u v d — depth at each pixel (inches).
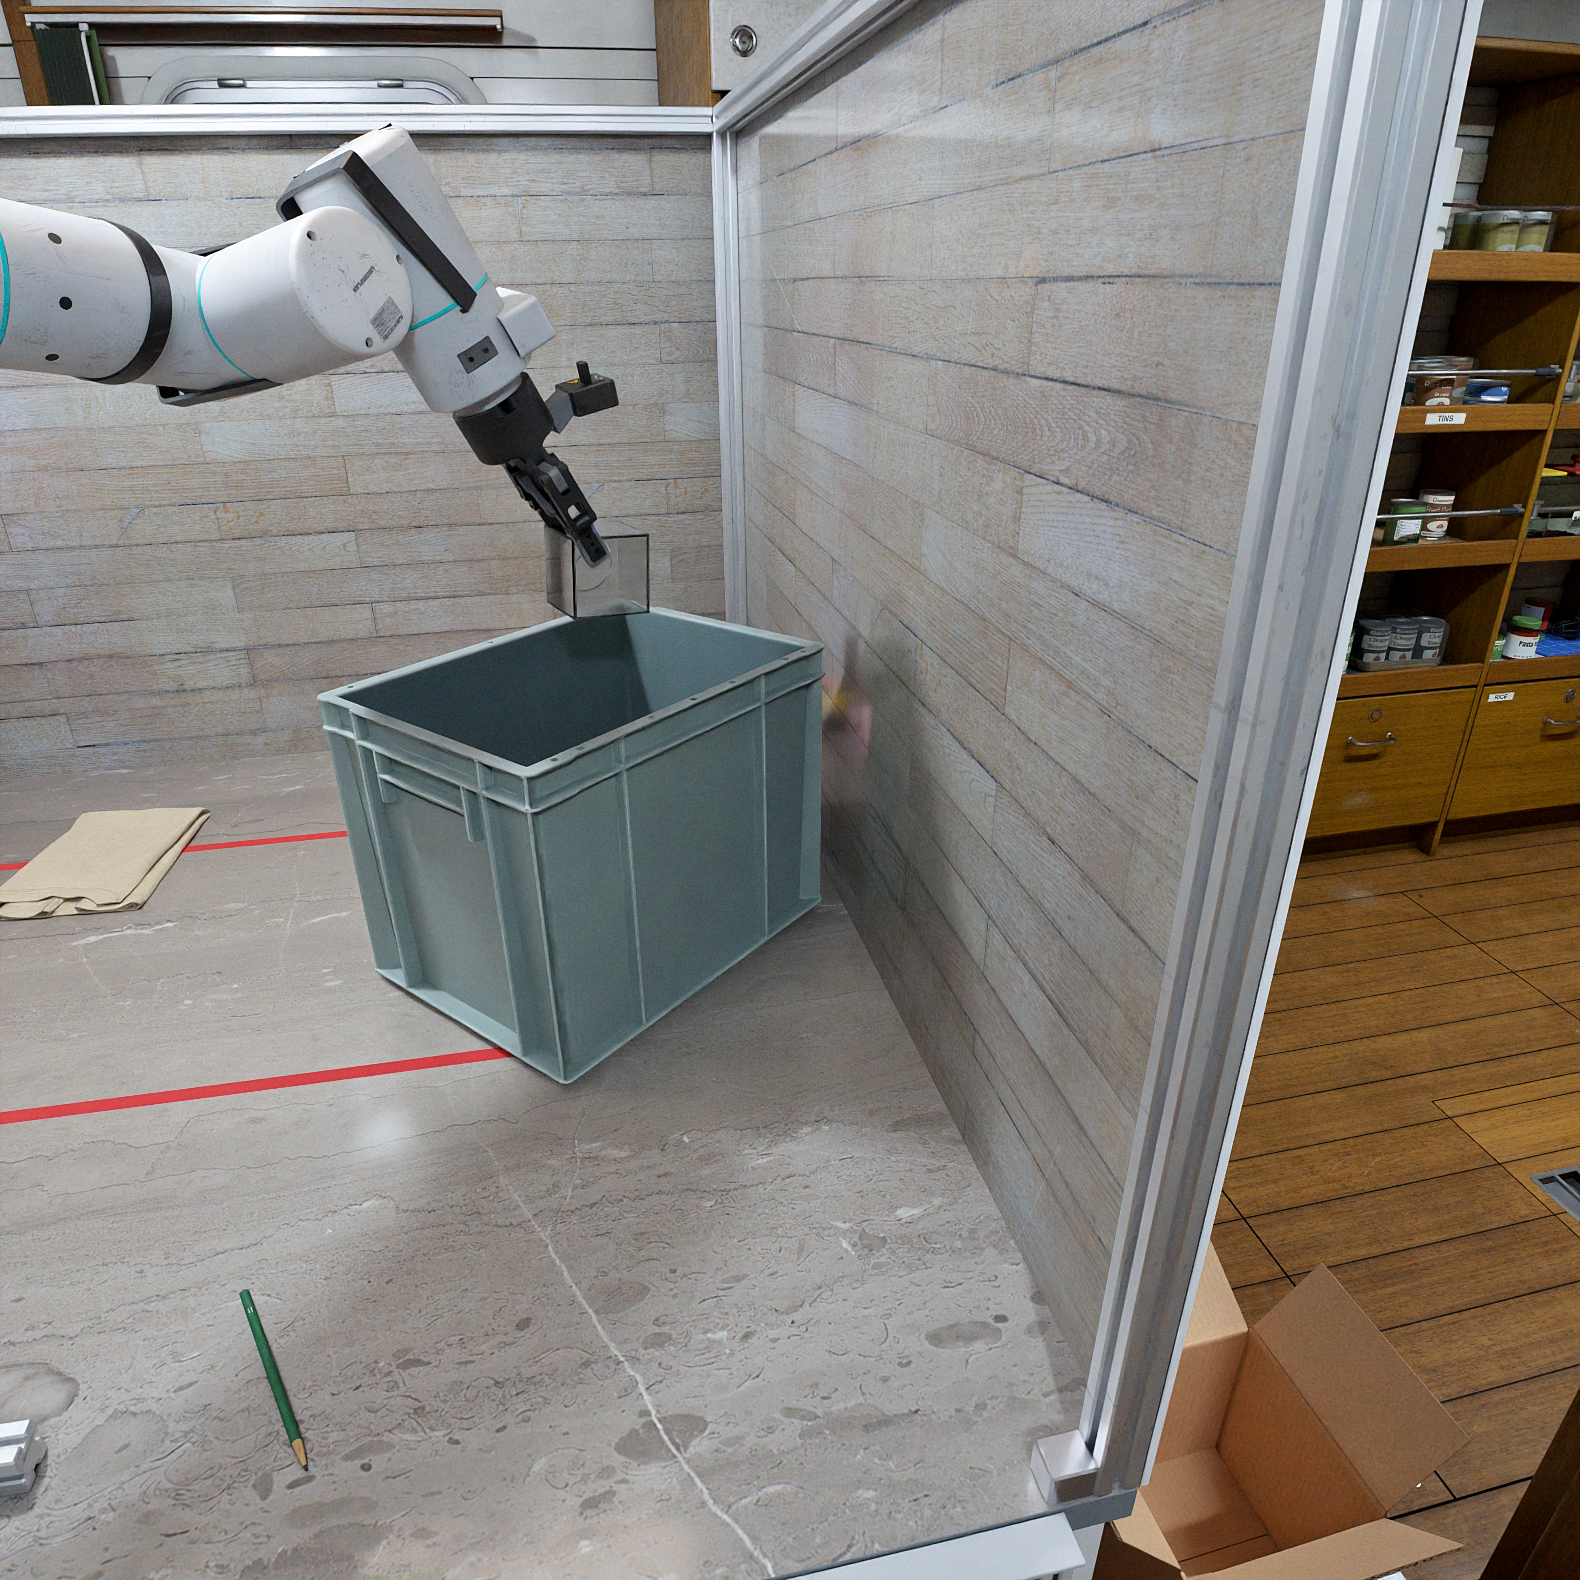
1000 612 28.08
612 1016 39.43
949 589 31.57
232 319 29.50
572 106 52.78
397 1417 26.73
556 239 56.17
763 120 48.56
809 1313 29.45
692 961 42.60
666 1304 29.75
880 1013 41.52
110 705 61.35
